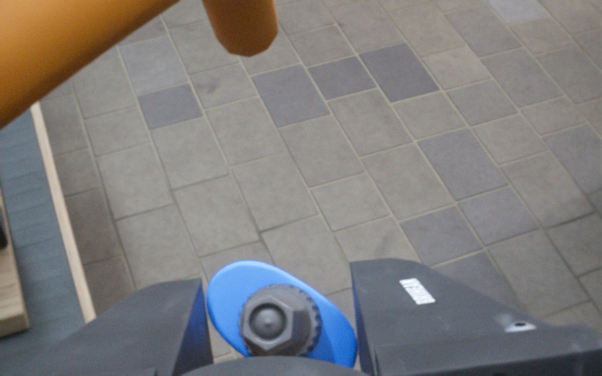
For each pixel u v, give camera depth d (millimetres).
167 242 1712
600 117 1938
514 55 2078
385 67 2048
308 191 1800
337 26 2154
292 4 2211
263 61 2066
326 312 216
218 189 1802
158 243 1710
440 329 167
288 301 190
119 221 1747
